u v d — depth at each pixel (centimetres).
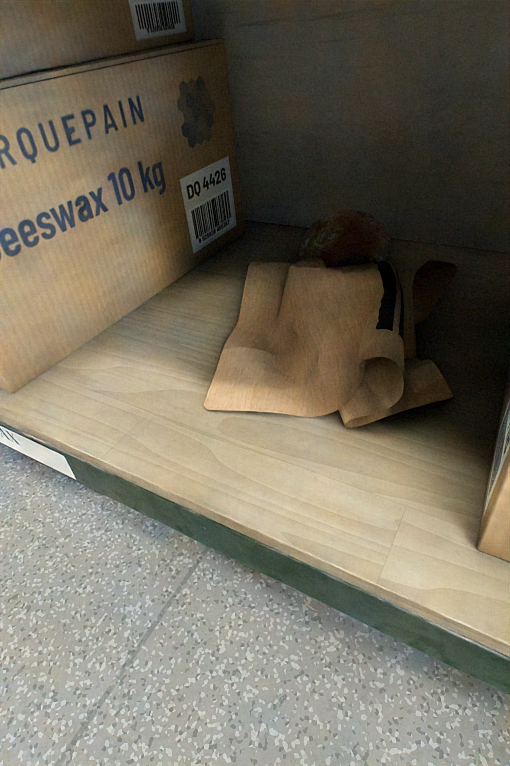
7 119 34.3
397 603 25.2
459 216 55.8
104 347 45.5
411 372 35.3
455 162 52.6
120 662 35.4
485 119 48.9
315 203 63.9
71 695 34.0
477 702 31.5
